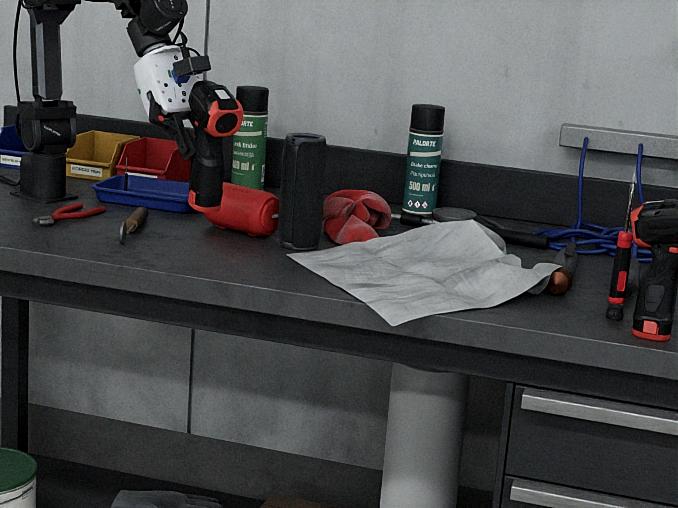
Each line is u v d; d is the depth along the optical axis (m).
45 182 2.240
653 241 1.684
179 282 1.863
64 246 1.964
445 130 2.429
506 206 2.389
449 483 2.178
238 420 2.710
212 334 2.678
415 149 2.320
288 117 2.514
